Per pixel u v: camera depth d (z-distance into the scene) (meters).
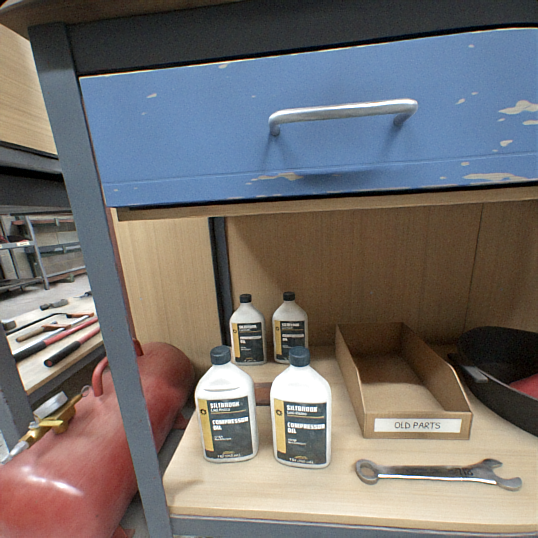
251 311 0.729
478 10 0.213
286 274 0.826
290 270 0.821
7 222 2.766
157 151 0.260
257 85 0.237
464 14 0.215
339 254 0.796
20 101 0.704
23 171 0.972
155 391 0.646
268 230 0.794
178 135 0.254
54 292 2.586
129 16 0.236
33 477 0.406
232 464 0.460
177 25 0.233
